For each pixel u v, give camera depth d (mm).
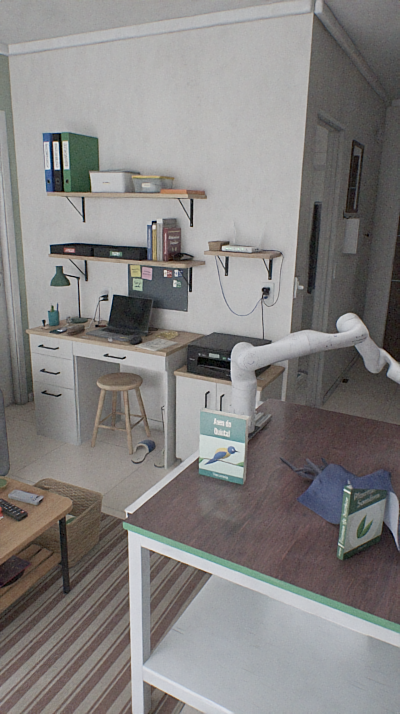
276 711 1384
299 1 2534
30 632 1898
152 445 3330
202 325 3281
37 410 3468
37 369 3372
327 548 1299
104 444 3408
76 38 3141
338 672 1505
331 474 1538
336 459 1761
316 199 5373
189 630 1641
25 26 3029
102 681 1710
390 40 3134
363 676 1494
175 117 3022
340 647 1590
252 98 2795
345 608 1119
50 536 2199
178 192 2864
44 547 2241
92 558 2301
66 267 3672
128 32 2979
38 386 3407
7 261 3715
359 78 3674
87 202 3453
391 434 1966
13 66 3457
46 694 1661
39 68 3367
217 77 2853
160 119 3068
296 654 1562
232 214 3008
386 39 3117
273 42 2677
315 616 1709
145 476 3019
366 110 4053
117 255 3135
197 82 2912
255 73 2756
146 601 1472
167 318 3389
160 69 2992
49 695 1657
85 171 3226
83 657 1799
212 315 3231
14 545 1742
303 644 1598
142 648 1495
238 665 1520
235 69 2798
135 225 3327
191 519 1407
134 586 1446
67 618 1965
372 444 1879
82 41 3128
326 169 3626
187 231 3168
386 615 1089
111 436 3527
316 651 1574
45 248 3717
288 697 1424
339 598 1133
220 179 2990
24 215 3732
